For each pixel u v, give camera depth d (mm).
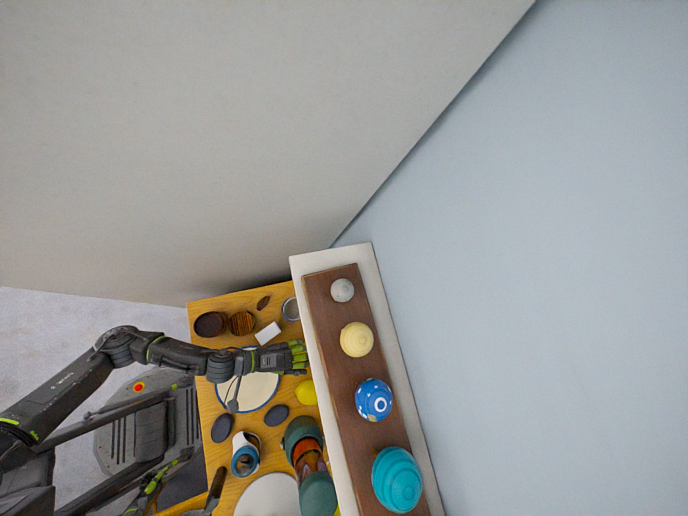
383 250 494
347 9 152
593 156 176
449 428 389
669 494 169
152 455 1163
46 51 136
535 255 225
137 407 1138
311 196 394
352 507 405
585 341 200
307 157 290
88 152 208
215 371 639
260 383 860
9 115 164
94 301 1539
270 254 690
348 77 198
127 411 1097
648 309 164
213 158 252
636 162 158
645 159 154
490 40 197
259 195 350
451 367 360
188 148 231
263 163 281
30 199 245
